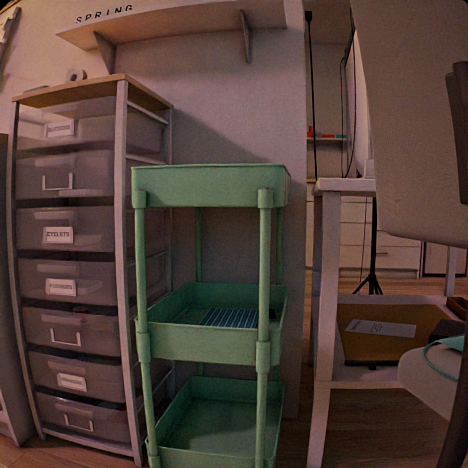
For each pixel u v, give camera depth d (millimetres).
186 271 1279
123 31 1118
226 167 753
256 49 1161
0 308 964
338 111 4102
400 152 349
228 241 1245
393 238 3597
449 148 278
